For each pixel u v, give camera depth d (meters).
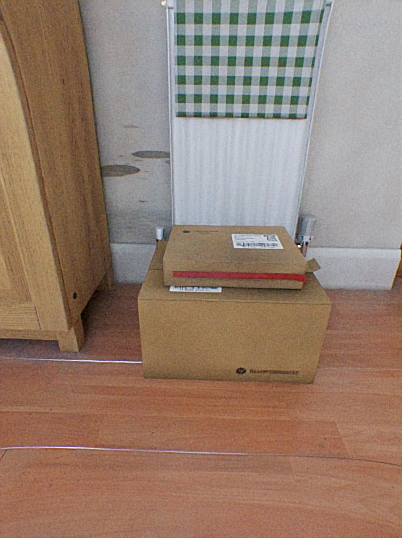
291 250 0.627
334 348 0.756
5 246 0.601
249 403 0.615
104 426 0.567
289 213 0.815
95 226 0.824
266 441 0.545
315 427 0.569
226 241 0.666
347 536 0.441
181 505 0.457
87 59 0.759
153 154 0.851
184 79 0.686
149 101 0.796
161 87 0.781
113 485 0.480
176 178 0.784
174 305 0.584
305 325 0.595
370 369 0.696
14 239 0.599
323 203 0.897
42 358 0.715
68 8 0.652
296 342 0.613
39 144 0.539
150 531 0.433
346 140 0.822
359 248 0.952
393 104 0.783
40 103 0.539
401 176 0.858
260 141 0.746
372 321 0.852
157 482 0.484
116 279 1.008
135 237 0.960
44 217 0.569
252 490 0.475
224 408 0.604
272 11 0.631
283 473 0.498
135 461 0.512
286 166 0.770
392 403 0.618
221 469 0.502
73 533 0.436
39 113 0.536
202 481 0.486
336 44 0.733
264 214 0.822
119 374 0.676
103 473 0.495
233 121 0.728
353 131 0.812
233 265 0.584
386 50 0.739
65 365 0.697
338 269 0.970
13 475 0.498
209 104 0.706
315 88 0.694
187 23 0.642
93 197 0.806
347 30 0.723
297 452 0.528
